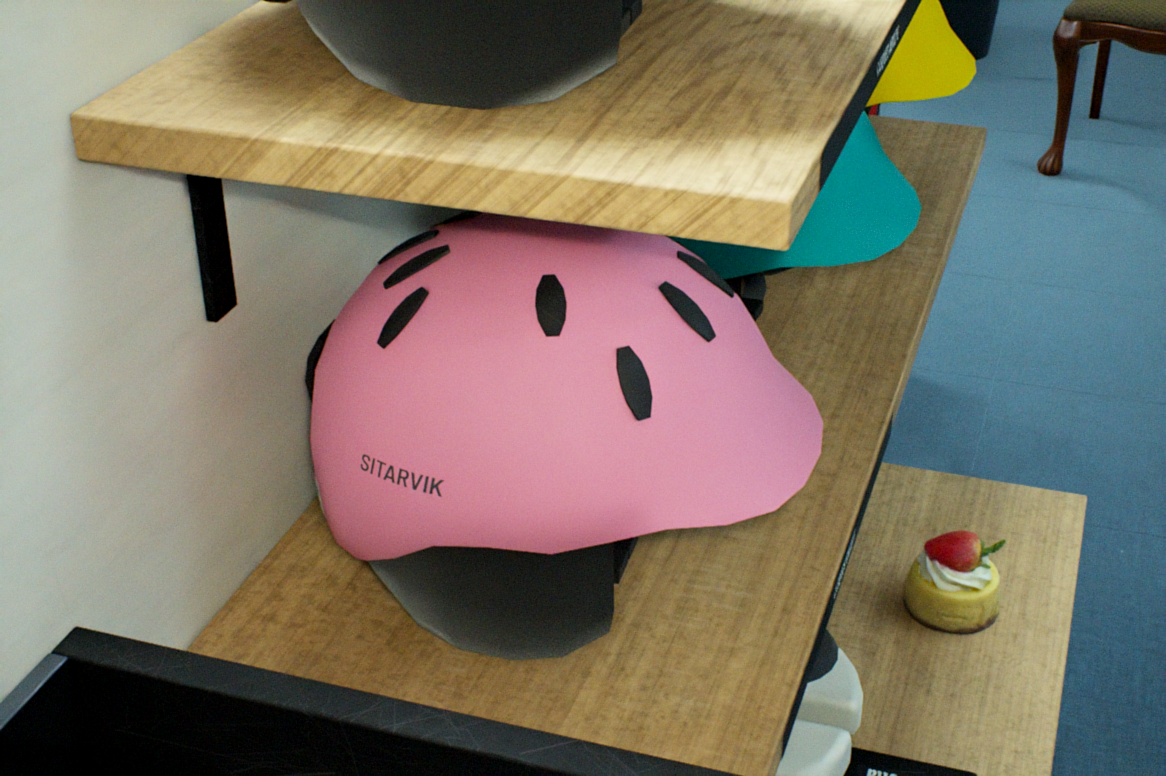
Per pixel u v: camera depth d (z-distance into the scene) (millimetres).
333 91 659
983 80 5170
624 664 782
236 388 810
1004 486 1542
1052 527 1484
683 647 793
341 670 780
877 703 1280
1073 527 1483
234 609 822
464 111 637
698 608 819
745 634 801
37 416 656
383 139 612
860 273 1145
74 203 658
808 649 791
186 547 786
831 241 941
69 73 641
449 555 755
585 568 743
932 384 3511
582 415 710
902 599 1394
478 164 592
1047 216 4262
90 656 681
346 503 771
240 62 691
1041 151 4651
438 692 766
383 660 787
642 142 607
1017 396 3463
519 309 722
